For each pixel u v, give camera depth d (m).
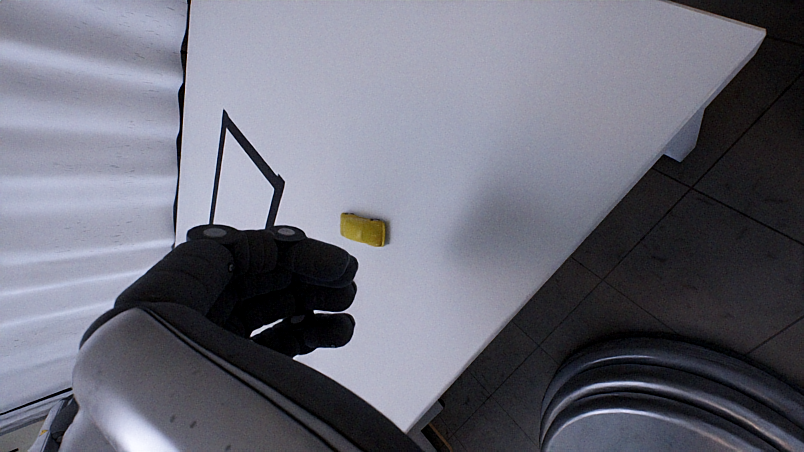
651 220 0.802
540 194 0.199
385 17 0.264
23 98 0.505
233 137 0.496
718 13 0.682
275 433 0.056
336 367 0.382
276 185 0.423
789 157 0.642
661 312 0.812
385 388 0.325
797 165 0.637
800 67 0.619
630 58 0.161
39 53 0.485
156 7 0.533
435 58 0.237
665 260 0.794
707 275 0.746
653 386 0.666
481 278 0.235
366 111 0.293
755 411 0.581
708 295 0.749
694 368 0.679
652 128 0.159
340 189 0.333
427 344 0.279
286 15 0.359
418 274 0.275
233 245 0.129
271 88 0.401
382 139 0.284
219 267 0.116
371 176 0.299
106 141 0.618
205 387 0.062
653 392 0.665
